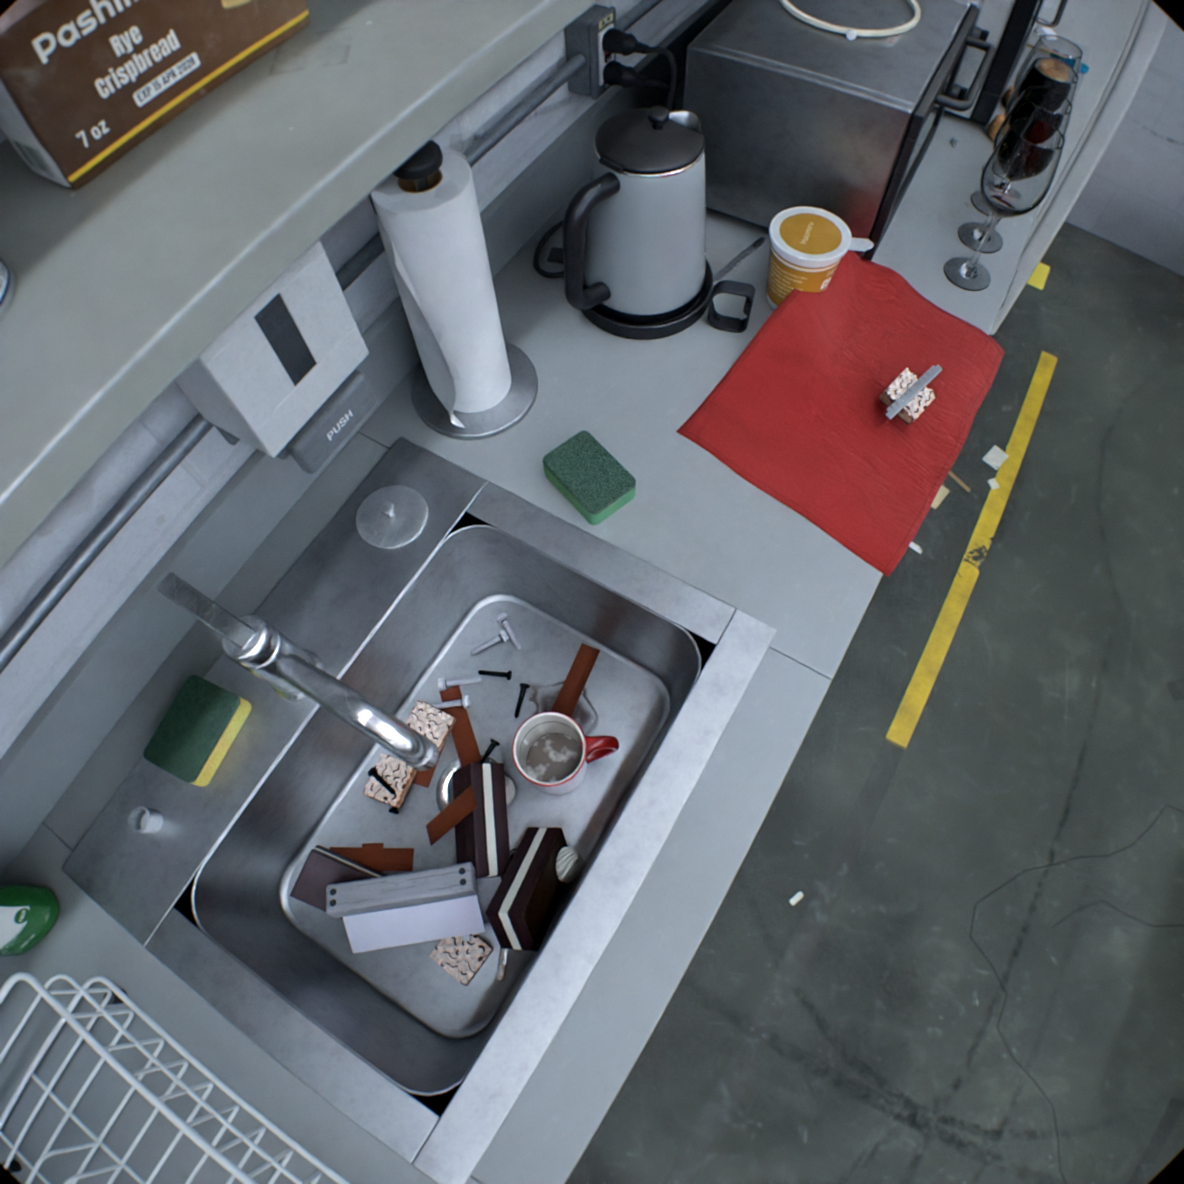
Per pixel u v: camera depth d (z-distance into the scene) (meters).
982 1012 1.325
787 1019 1.344
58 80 0.294
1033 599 1.683
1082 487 1.807
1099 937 1.366
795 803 1.515
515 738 0.745
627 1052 0.571
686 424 0.826
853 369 0.850
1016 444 1.868
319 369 0.581
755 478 0.792
